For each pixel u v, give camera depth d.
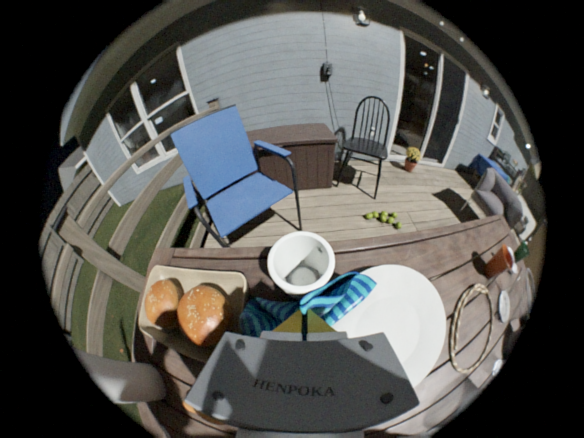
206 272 0.228
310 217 1.291
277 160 1.253
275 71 1.010
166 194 1.939
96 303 0.156
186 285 0.242
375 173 1.647
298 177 1.401
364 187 1.487
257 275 0.255
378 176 1.197
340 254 0.265
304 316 0.121
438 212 1.155
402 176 1.588
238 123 0.855
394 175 1.607
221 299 0.191
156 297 0.172
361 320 0.175
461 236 0.233
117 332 0.508
